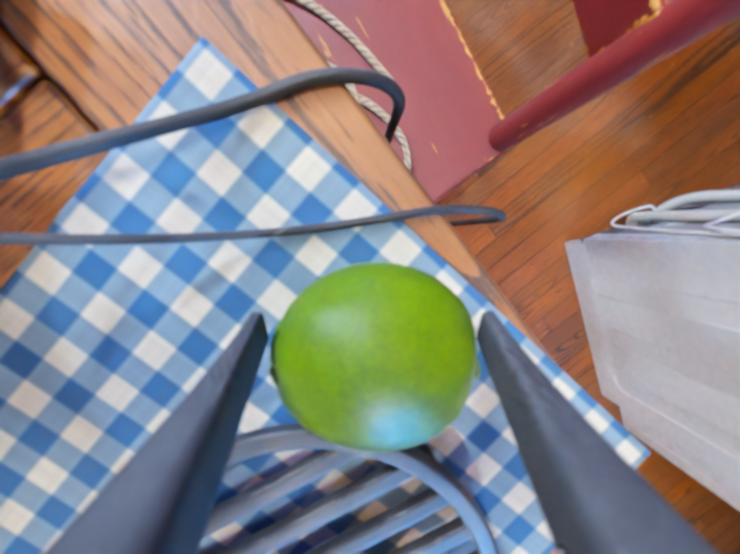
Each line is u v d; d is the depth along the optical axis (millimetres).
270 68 125
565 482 60
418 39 408
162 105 123
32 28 118
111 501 54
